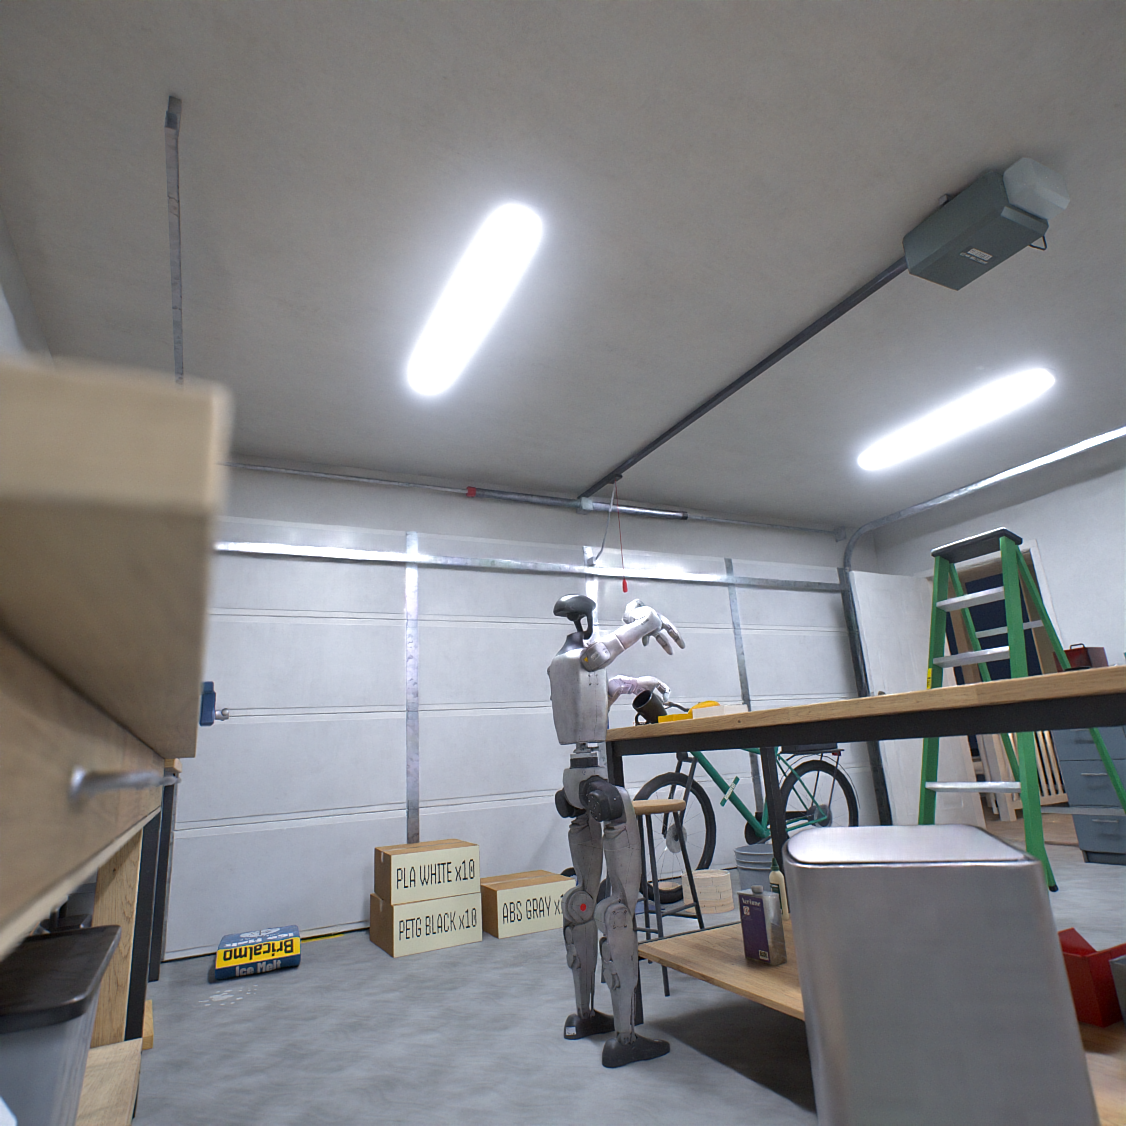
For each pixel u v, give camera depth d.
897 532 6.192
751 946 1.993
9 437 0.160
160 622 0.286
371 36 1.812
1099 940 2.702
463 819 4.056
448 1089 1.821
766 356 3.434
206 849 3.464
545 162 2.231
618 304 2.961
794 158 2.278
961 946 0.863
